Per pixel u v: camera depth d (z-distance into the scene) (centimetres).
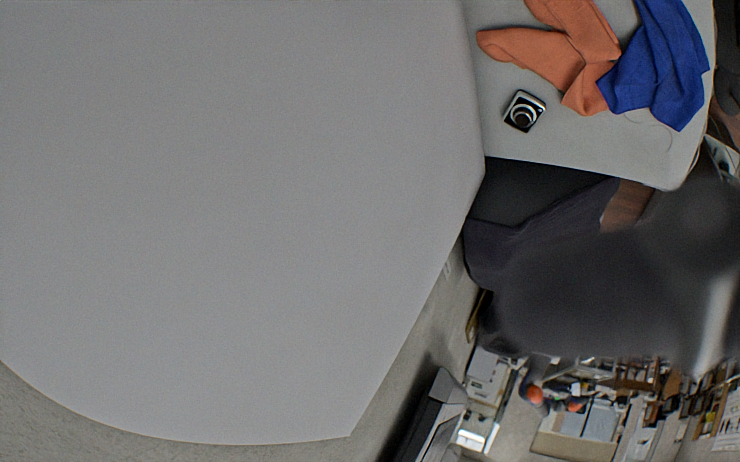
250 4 10.8
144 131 9.2
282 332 19.5
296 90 15.1
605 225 172.0
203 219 12.8
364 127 21.1
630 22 17.9
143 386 10.9
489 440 215.7
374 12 17.9
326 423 28.6
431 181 33.7
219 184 13.0
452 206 42.4
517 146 45.4
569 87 29.1
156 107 9.3
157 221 10.7
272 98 14.0
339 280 23.7
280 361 20.0
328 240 21.2
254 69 12.6
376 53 19.6
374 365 34.7
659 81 19.4
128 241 9.7
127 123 8.4
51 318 6.2
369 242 26.0
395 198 27.7
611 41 20.4
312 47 14.9
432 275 43.1
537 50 28.0
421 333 54.7
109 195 8.5
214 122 11.8
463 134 39.0
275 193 16.2
